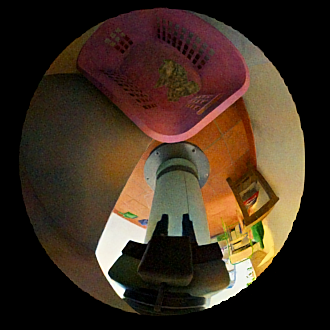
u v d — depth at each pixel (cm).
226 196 70.7
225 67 11.6
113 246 74.8
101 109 17.5
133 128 25.9
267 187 23.0
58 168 5.2
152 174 57.3
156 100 36.9
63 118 7.1
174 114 33.9
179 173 39.4
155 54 22.2
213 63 14.2
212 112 15.5
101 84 13.4
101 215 7.7
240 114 31.4
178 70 24.0
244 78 8.0
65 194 5.0
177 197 28.7
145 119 20.5
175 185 33.6
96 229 6.1
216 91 18.8
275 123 9.0
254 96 13.7
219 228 140.8
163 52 21.3
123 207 107.0
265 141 20.3
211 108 16.2
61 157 6.0
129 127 24.3
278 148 11.4
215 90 19.7
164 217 12.5
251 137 32.0
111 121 18.8
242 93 10.5
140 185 72.6
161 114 31.3
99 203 8.4
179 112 33.5
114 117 20.7
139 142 24.2
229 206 82.3
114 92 15.8
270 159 19.8
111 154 14.2
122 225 108.6
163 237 5.0
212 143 45.6
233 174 55.1
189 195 29.4
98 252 52.3
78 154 8.7
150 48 19.7
